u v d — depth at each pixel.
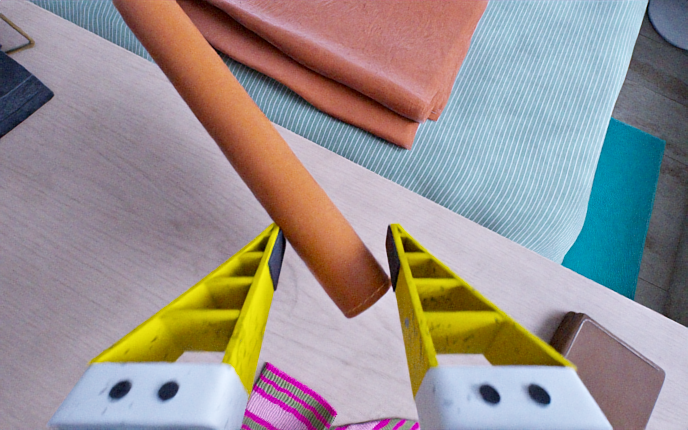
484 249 0.262
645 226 1.096
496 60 0.535
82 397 0.059
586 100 0.513
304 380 0.230
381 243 0.257
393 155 0.475
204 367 0.064
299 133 0.497
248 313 0.078
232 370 0.066
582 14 0.562
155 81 0.277
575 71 0.526
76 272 0.236
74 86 0.271
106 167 0.256
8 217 0.242
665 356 0.252
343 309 0.110
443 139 0.484
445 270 0.093
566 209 0.467
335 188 0.266
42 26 0.282
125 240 0.244
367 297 0.104
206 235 0.249
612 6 0.568
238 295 0.092
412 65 0.465
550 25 0.555
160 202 0.253
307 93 0.468
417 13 0.494
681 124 1.219
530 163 0.475
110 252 0.241
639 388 0.228
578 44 0.542
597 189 1.122
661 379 0.230
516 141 0.491
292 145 0.272
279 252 0.112
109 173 0.255
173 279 0.240
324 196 0.116
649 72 1.267
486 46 0.541
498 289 0.255
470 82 0.522
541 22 0.557
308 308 0.242
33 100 0.261
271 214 0.116
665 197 1.140
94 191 0.251
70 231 0.243
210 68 0.119
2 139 0.256
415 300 0.081
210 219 0.252
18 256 0.236
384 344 0.239
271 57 0.475
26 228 0.241
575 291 0.259
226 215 0.254
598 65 0.531
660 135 1.200
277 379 0.225
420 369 0.072
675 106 1.236
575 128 0.500
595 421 0.055
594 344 0.233
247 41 0.478
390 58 0.467
